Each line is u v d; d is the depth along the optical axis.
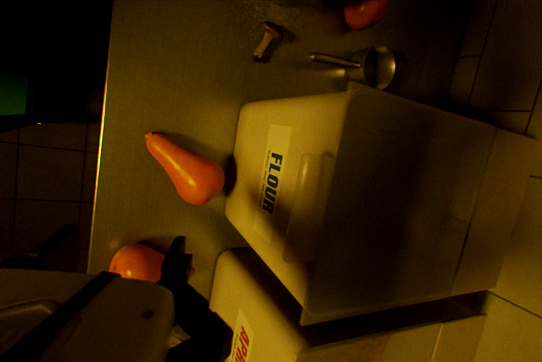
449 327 0.388
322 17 0.498
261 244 0.357
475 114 0.549
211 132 0.453
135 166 0.414
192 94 0.429
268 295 0.372
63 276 0.140
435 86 0.599
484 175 0.351
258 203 0.372
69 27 1.058
